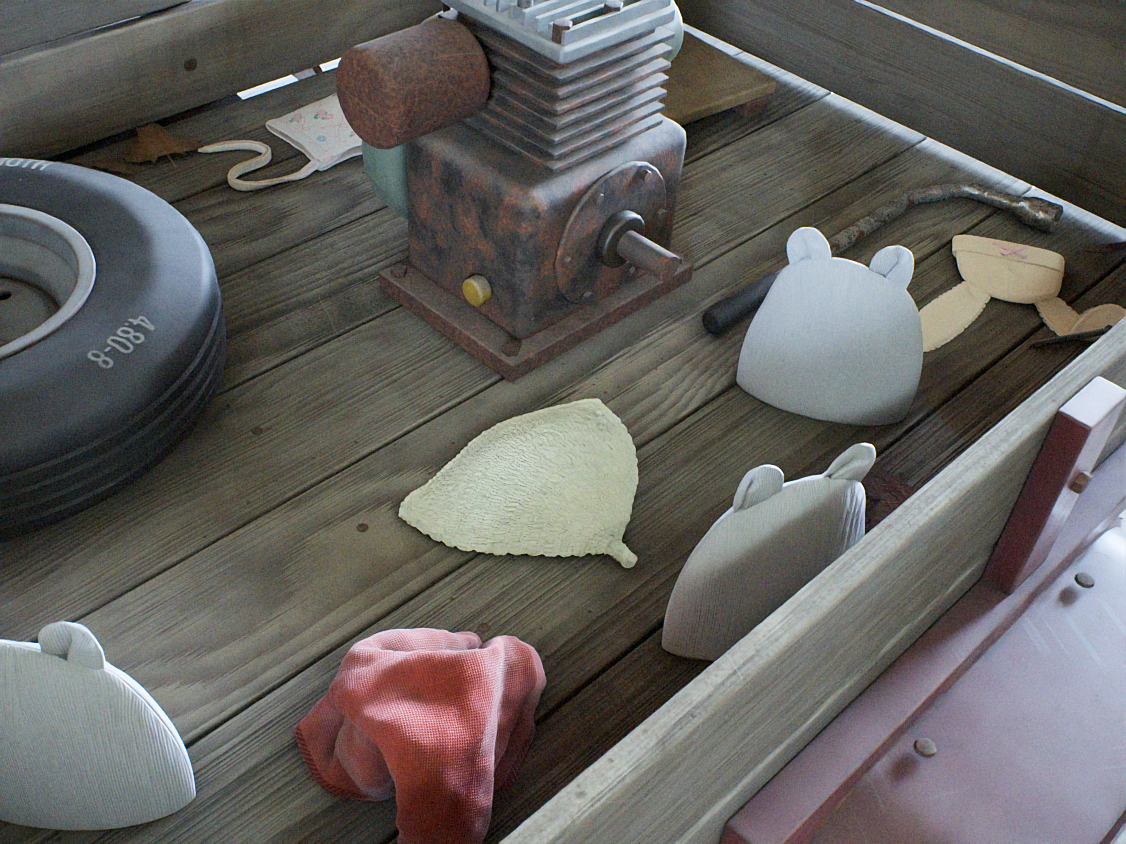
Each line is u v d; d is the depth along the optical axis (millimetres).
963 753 755
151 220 1026
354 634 875
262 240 1212
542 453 956
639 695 849
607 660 869
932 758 750
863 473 818
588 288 1093
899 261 977
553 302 1076
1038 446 741
